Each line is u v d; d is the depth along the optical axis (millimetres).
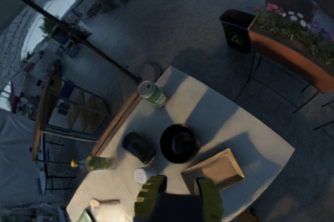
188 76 481
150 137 471
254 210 582
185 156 362
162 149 349
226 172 306
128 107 998
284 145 246
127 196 426
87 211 503
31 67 3884
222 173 310
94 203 489
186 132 389
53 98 1024
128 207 405
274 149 259
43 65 5197
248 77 909
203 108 410
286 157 231
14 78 3393
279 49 456
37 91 6173
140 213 67
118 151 527
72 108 1519
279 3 523
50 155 2566
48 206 939
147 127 494
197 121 406
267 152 268
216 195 90
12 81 3412
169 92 499
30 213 1304
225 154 325
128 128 541
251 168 276
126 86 1634
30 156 1895
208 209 71
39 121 669
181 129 392
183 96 462
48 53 7867
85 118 1629
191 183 336
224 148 336
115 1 3969
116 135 565
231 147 326
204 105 412
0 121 1462
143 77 1525
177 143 394
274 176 231
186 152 369
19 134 1939
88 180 572
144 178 350
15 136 1772
